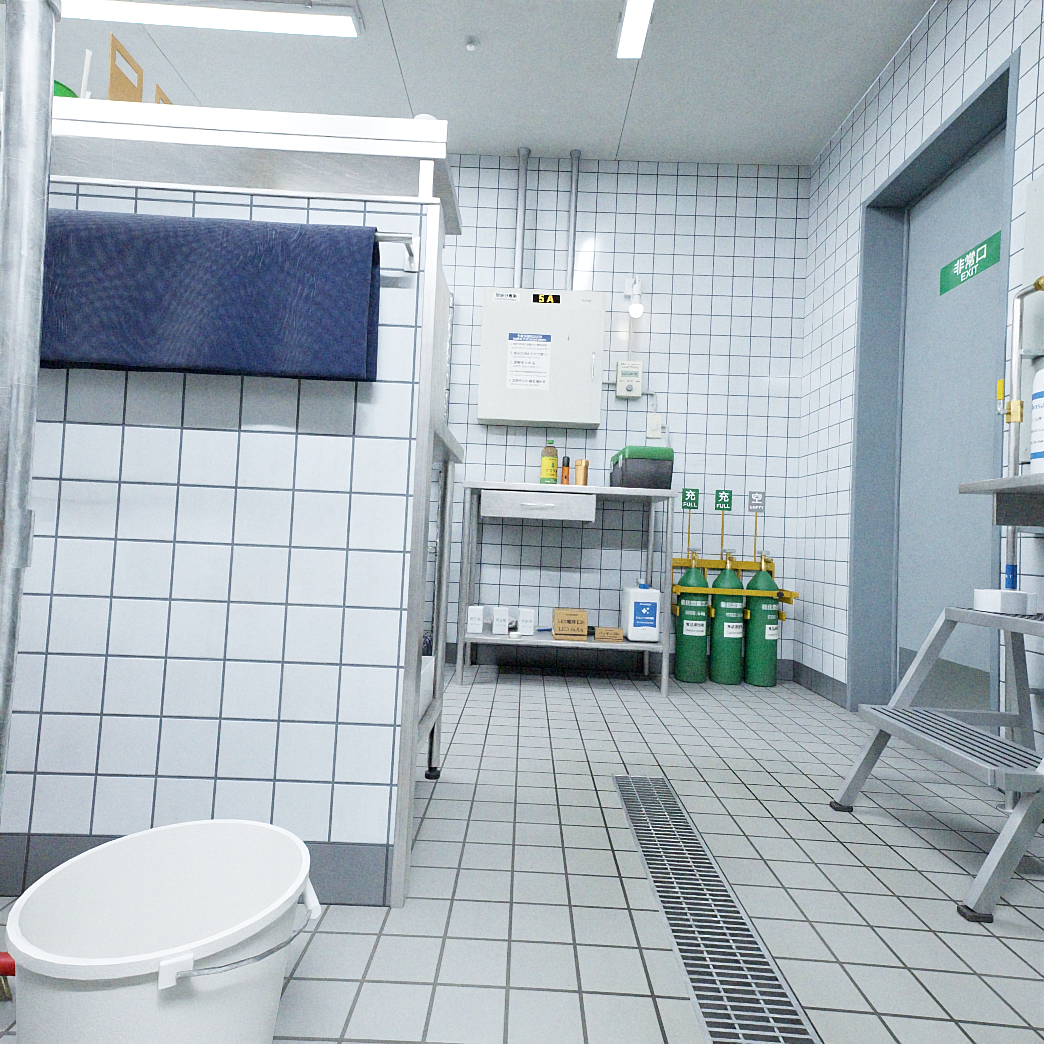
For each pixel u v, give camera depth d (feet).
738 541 10.074
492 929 3.321
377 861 3.484
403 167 3.914
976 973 3.223
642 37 7.661
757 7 7.406
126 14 7.783
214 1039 1.992
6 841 3.504
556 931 3.329
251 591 3.545
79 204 3.634
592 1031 2.686
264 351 3.344
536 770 5.575
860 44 7.891
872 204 8.400
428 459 3.590
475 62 8.384
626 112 9.217
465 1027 2.674
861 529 8.302
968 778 6.006
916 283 8.169
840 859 4.276
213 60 8.638
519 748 6.132
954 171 7.585
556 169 10.323
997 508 4.896
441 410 4.860
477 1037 2.626
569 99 8.978
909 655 7.924
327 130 3.815
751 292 10.223
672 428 10.150
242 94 9.252
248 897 2.622
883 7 7.378
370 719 3.513
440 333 4.641
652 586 10.057
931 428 7.702
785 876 4.011
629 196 10.297
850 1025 2.814
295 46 8.297
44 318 3.320
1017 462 5.372
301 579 3.545
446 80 8.730
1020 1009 2.999
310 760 3.507
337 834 3.491
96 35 8.368
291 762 3.508
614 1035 2.672
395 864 3.476
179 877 2.615
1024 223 5.761
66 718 3.527
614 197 10.299
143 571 3.554
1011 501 4.897
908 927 3.562
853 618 8.260
